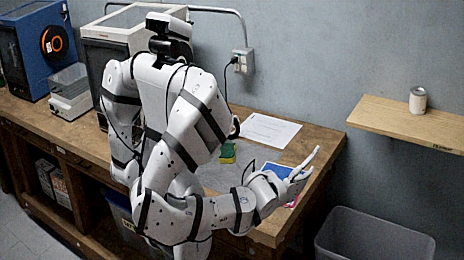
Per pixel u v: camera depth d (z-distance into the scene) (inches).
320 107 77.91
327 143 73.63
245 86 87.29
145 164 57.94
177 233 43.14
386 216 77.09
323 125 78.90
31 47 101.11
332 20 70.22
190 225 44.11
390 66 66.67
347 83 72.70
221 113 43.32
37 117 97.30
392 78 67.17
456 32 58.12
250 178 48.73
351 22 68.22
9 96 111.49
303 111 80.60
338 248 79.42
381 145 72.72
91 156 80.49
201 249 55.20
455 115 62.02
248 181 48.71
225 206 45.57
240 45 84.29
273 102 84.30
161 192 42.36
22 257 113.25
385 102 67.90
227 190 66.10
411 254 69.96
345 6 67.86
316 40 73.49
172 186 51.40
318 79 76.06
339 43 70.95
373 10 65.13
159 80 48.25
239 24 82.57
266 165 69.83
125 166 55.97
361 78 70.69
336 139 74.32
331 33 71.21
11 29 97.38
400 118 63.26
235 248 65.87
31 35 100.55
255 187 48.25
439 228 70.86
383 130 61.26
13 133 109.84
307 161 51.04
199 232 44.79
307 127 78.83
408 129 60.46
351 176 78.96
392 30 64.34
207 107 41.53
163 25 47.64
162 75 48.00
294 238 94.14
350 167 78.40
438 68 61.74
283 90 81.75
